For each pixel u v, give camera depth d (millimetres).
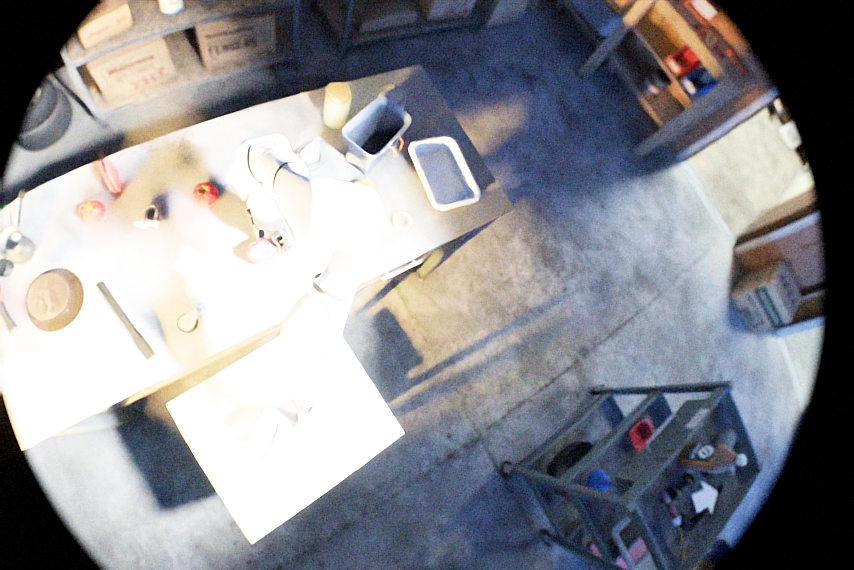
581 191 2530
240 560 1442
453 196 1221
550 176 2491
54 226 875
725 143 3325
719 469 1057
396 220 1123
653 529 1109
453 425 1849
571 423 1852
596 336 2224
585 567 1804
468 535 1713
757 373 2557
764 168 3472
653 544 1051
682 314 2477
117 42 1425
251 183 732
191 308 922
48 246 858
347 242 472
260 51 1984
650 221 2644
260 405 902
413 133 1255
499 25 2844
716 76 2069
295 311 529
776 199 3373
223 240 991
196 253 961
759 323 2533
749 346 2605
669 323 2419
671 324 2421
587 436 1871
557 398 2039
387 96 1151
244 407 891
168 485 1454
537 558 1759
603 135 2775
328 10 2266
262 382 918
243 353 1691
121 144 1799
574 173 2562
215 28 1709
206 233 984
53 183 902
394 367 1855
